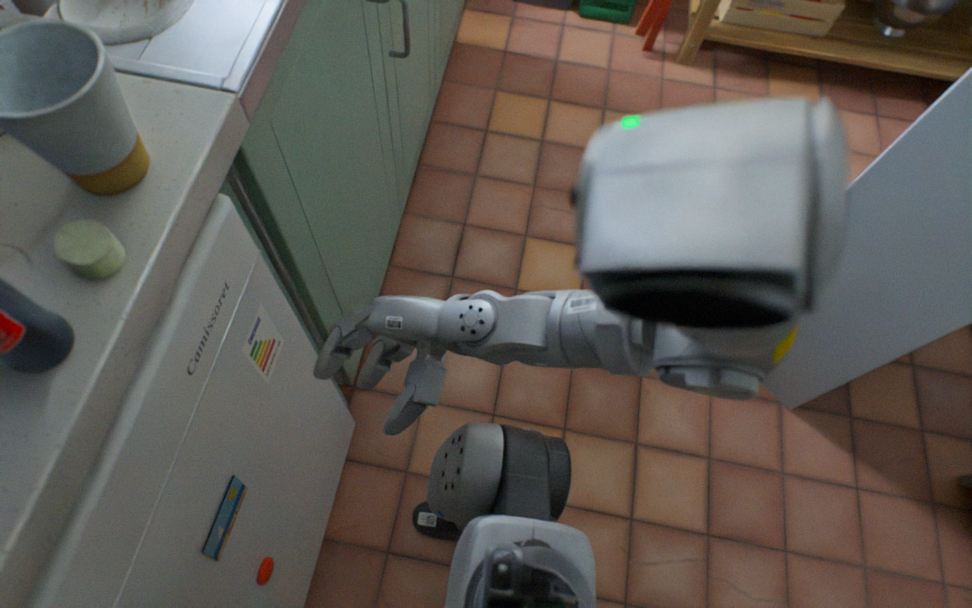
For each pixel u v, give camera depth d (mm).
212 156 440
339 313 970
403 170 1271
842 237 165
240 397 584
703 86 1725
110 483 394
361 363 1310
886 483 1245
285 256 706
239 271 527
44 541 337
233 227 499
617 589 1133
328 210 806
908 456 1272
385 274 1410
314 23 630
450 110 1643
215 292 490
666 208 160
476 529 454
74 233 372
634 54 1770
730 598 1135
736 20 1661
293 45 591
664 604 1126
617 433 1266
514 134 1615
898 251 880
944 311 880
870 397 1327
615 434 1265
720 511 1205
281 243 678
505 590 396
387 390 1285
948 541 1199
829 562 1172
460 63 1723
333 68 718
